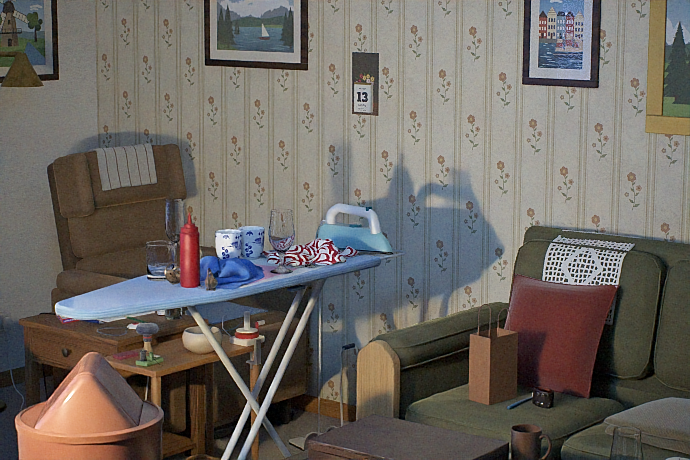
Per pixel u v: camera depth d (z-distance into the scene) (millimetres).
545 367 4812
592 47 5066
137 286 4175
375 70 5688
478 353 4665
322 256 4541
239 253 4513
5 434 5784
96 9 6644
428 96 5548
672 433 4191
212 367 5070
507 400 4713
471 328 5016
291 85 5969
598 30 5046
